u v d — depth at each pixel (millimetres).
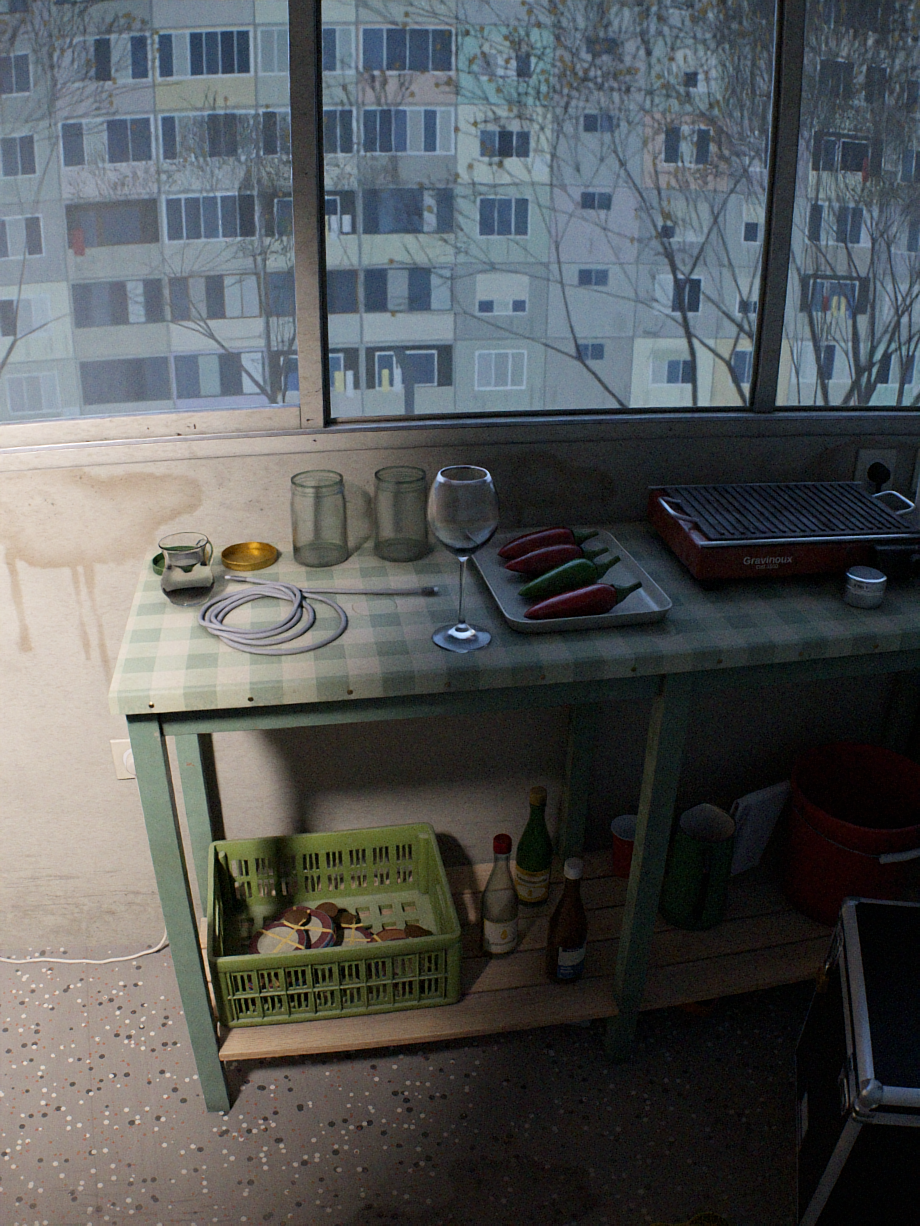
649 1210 1388
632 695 1336
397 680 1221
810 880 1739
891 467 1728
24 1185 1394
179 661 1245
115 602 1612
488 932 1679
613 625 1330
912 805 1798
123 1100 1570
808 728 1960
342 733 1786
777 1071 1628
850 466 1723
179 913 1362
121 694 1172
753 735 1942
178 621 1345
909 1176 1164
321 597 1401
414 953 1538
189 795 1724
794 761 1991
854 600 1385
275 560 1528
